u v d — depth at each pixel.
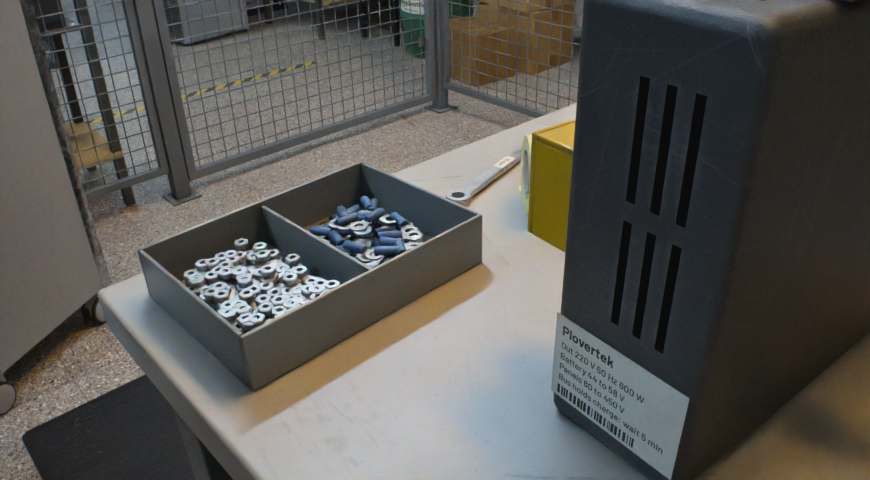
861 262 0.315
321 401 0.344
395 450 0.316
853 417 0.326
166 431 1.408
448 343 0.382
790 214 0.242
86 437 1.392
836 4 0.212
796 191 0.238
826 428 0.320
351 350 0.378
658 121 0.230
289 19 4.546
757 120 0.204
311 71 3.530
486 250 0.464
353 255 0.439
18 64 1.376
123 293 0.427
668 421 0.271
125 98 3.250
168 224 2.173
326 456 0.313
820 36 0.206
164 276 0.384
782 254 0.252
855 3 0.217
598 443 0.317
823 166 0.244
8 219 1.404
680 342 0.254
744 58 0.197
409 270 0.403
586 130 0.258
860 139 0.256
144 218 2.211
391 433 0.325
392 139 2.731
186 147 2.269
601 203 0.264
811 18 0.202
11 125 1.381
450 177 0.561
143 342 0.386
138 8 1.990
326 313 0.367
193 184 2.419
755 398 0.297
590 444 0.317
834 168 0.251
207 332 0.366
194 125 2.913
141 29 2.019
